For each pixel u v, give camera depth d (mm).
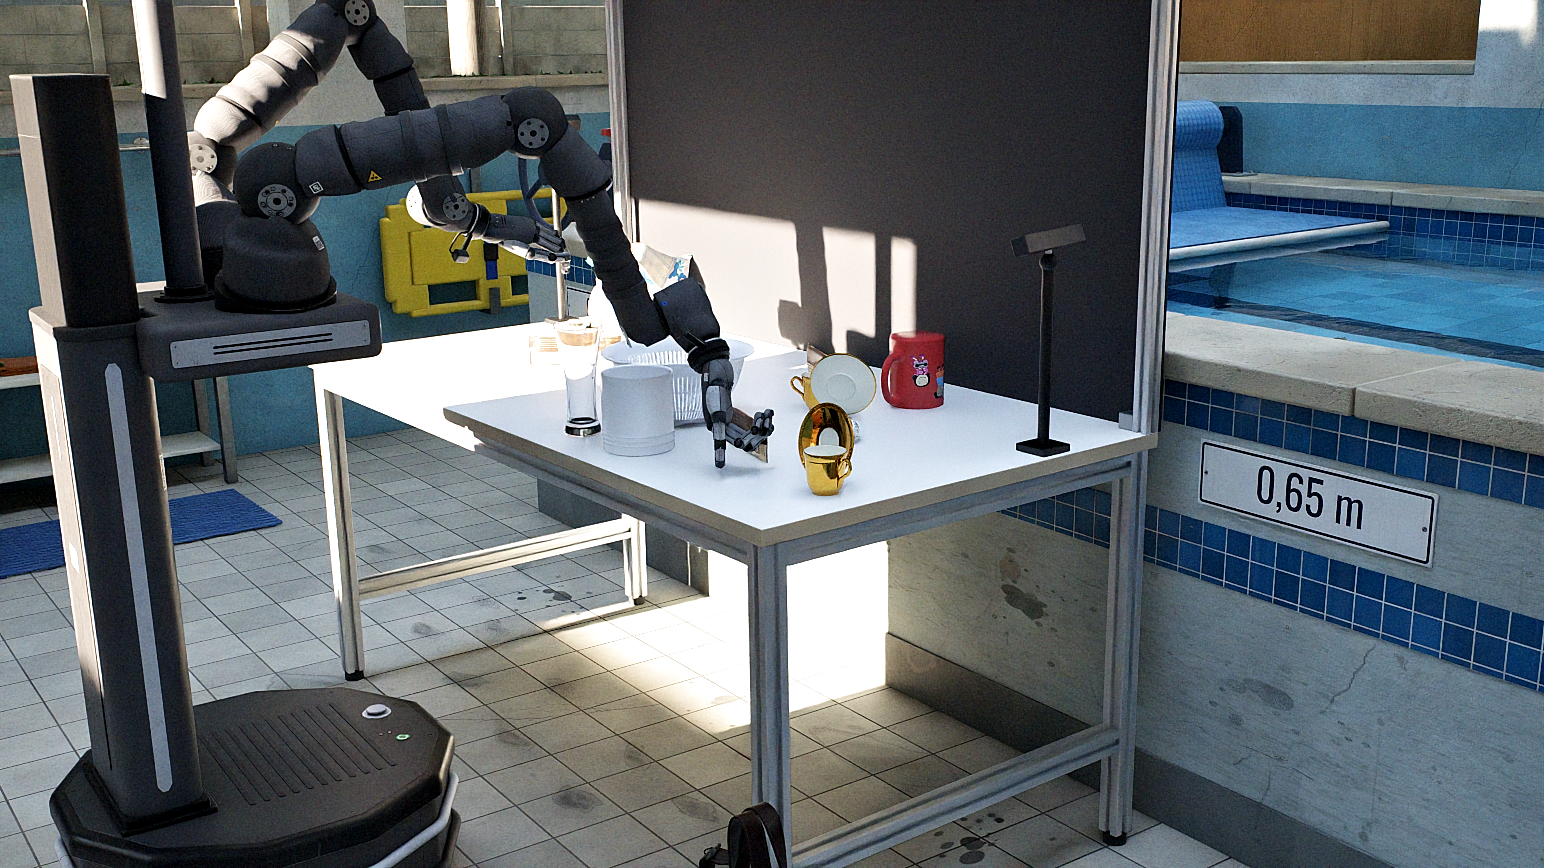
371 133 2103
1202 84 5866
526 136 2129
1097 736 2598
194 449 4974
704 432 2564
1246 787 2596
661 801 2871
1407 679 2310
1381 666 2343
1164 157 2399
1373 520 2308
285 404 5435
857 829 2318
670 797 2886
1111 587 2583
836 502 2163
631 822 2796
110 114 2083
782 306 3256
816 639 3561
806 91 3076
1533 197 4701
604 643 3632
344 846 2281
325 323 2182
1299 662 2465
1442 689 2265
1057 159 2586
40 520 4675
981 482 2284
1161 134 2376
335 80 5312
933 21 2763
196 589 4050
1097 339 2582
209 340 2097
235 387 5324
